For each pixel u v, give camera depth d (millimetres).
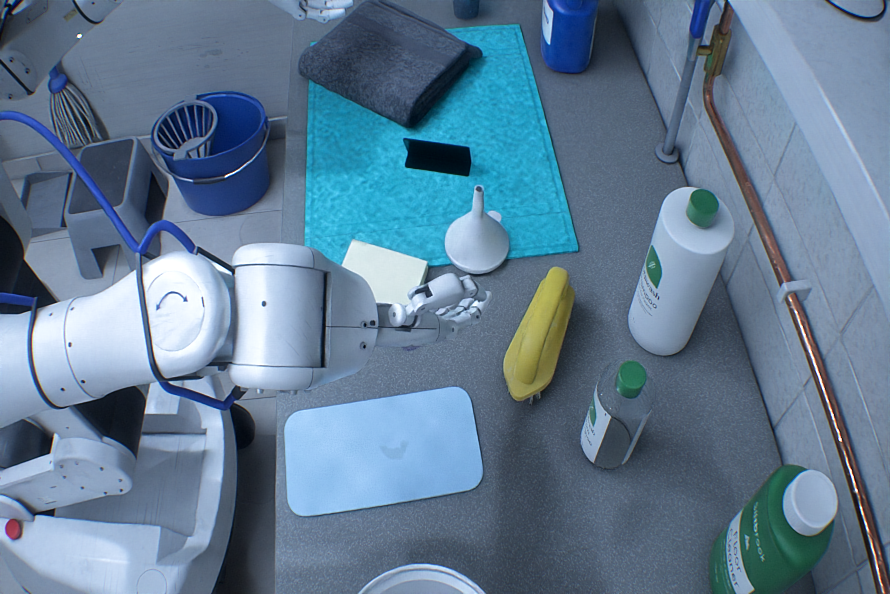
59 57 885
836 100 326
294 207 1022
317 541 762
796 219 753
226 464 1442
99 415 1110
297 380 517
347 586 735
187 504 1395
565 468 807
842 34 358
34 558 1235
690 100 1024
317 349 538
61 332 523
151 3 1941
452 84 1147
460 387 865
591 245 981
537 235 985
